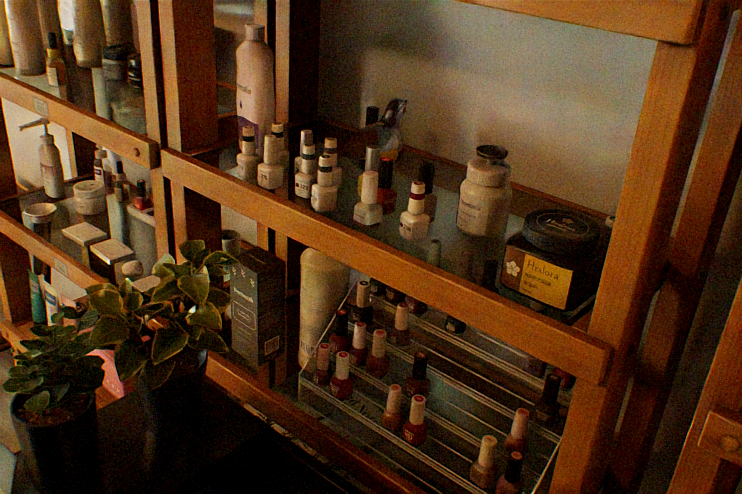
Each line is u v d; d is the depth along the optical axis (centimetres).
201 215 124.4
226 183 108.2
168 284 95.7
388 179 99.1
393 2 123.3
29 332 190.7
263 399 120.9
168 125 116.5
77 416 89.2
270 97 112.1
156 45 112.7
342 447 110.8
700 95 66.9
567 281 79.4
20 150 237.9
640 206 69.6
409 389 108.5
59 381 87.5
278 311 125.4
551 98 110.2
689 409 111.9
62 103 133.7
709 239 91.9
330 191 99.4
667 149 66.2
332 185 100.5
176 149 117.2
